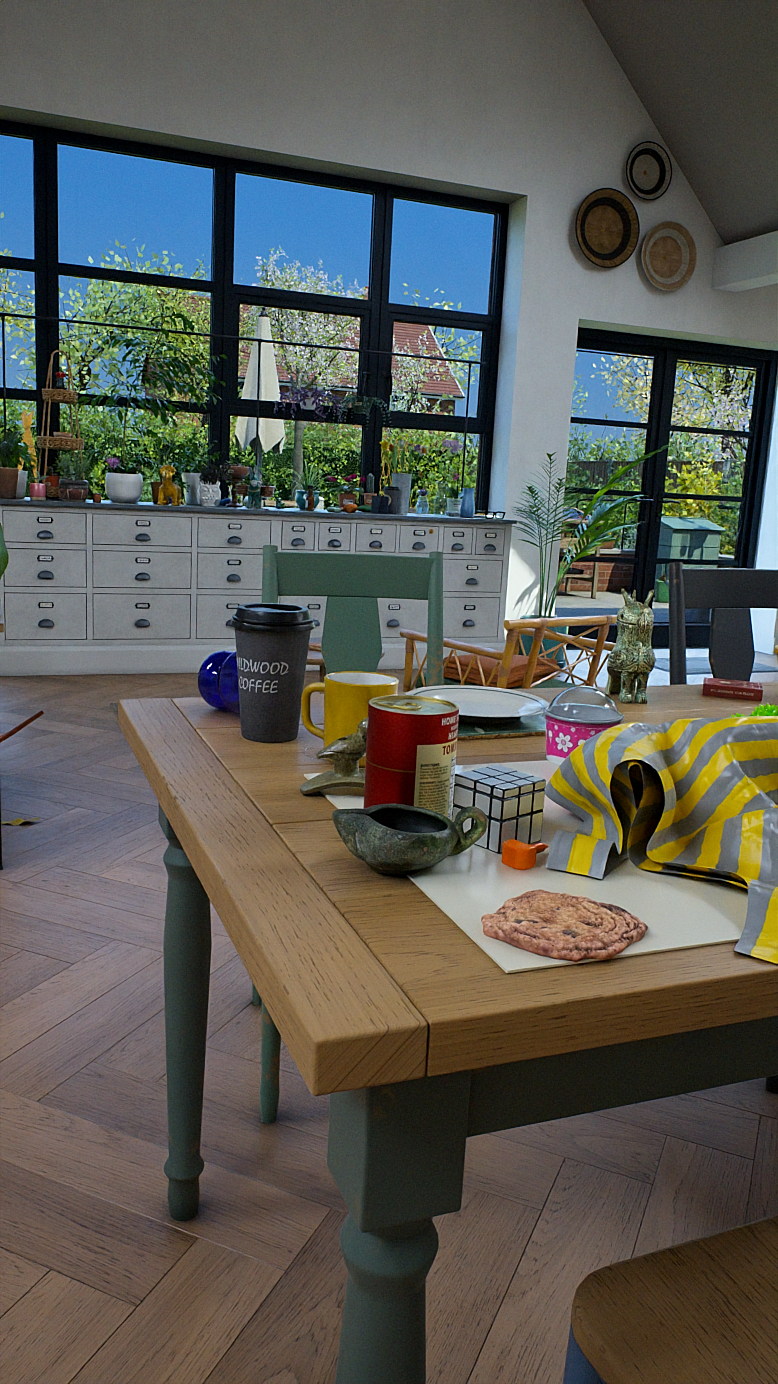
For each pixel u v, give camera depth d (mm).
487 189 5936
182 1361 1246
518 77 5850
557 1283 1400
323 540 5694
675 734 1004
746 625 2219
